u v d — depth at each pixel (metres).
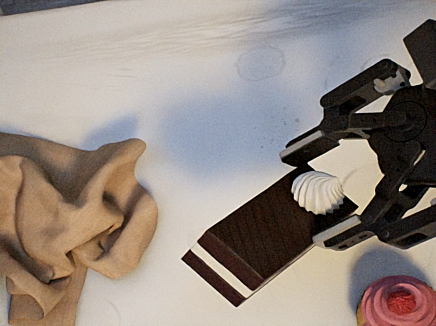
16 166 0.960
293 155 0.824
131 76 1.055
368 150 1.005
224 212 0.986
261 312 0.942
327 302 0.943
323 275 0.954
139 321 0.945
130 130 1.029
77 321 0.948
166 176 1.005
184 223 0.983
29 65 1.067
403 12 1.070
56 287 0.937
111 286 0.960
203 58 1.060
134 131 1.028
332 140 0.819
